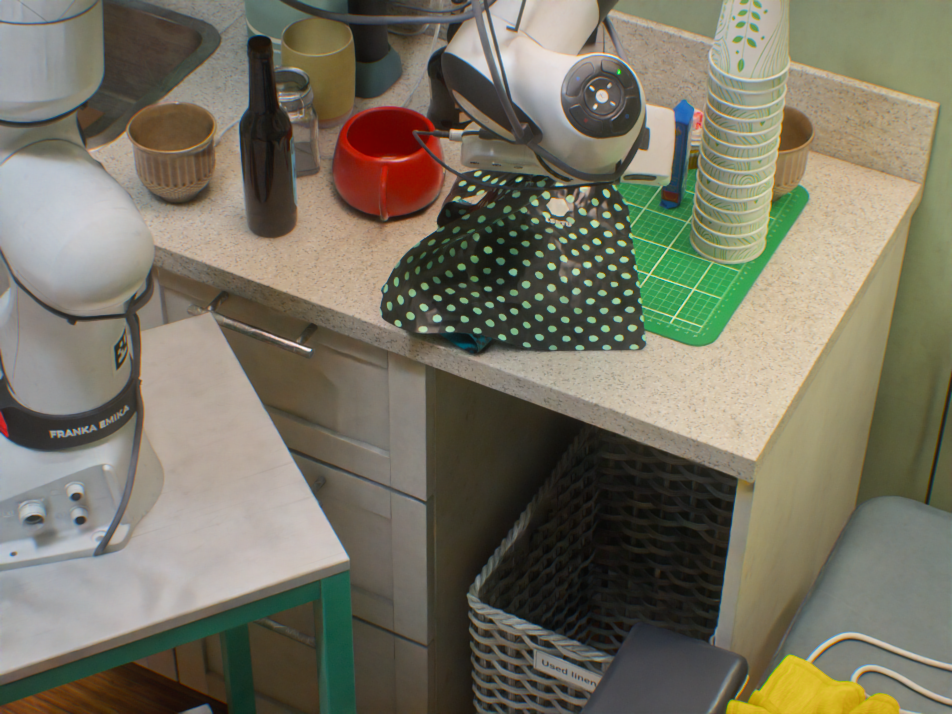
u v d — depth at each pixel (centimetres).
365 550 232.7
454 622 242.3
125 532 184.5
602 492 279.4
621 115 168.0
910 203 219.8
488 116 172.1
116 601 179.7
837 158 225.6
